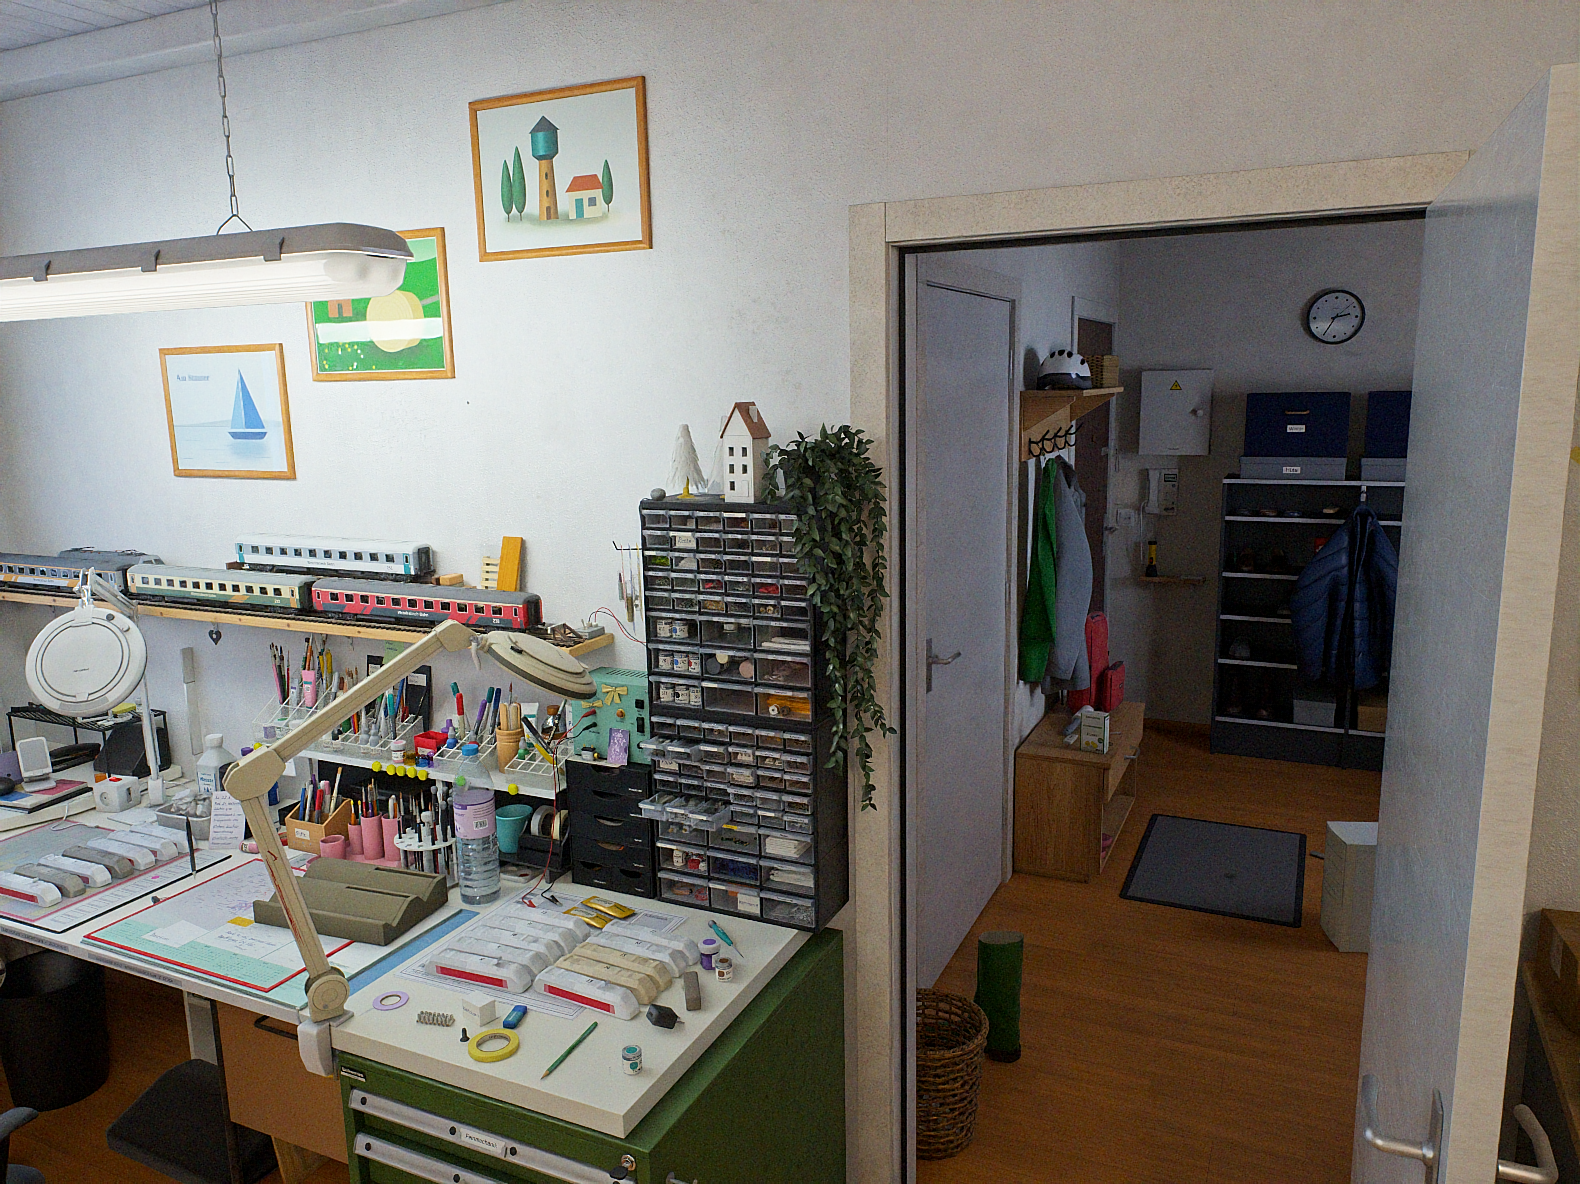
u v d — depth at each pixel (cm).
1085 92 188.5
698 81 217.6
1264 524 539.5
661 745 221.3
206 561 300.8
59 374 313.3
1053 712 455.4
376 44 248.3
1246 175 179.0
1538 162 92.5
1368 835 354.2
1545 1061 168.0
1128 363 555.2
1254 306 527.1
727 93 215.5
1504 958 102.4
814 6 205.5
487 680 266.2
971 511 345.4
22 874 249.8
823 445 203.7
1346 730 512.7
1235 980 339.8
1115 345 544.0
